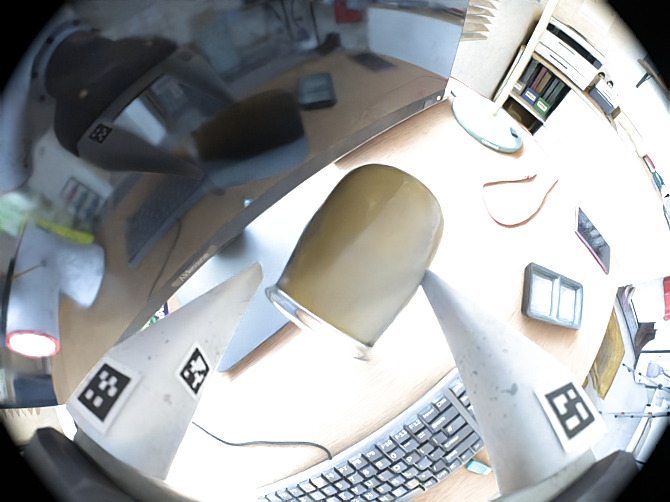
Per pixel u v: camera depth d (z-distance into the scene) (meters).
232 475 0.172
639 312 0.596
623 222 0.499
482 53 0.485
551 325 0.197
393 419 0.187
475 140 0.281
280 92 0.076
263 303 0.222
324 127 0.111
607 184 0.526
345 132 0.125
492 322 0.053
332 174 0.272
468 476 0.153
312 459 0.181
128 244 0.073
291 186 0.136
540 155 0.272
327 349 0.217
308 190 0.268
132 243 0.075
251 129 0.082
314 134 0.111
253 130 0.083
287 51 0.060
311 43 0.062
